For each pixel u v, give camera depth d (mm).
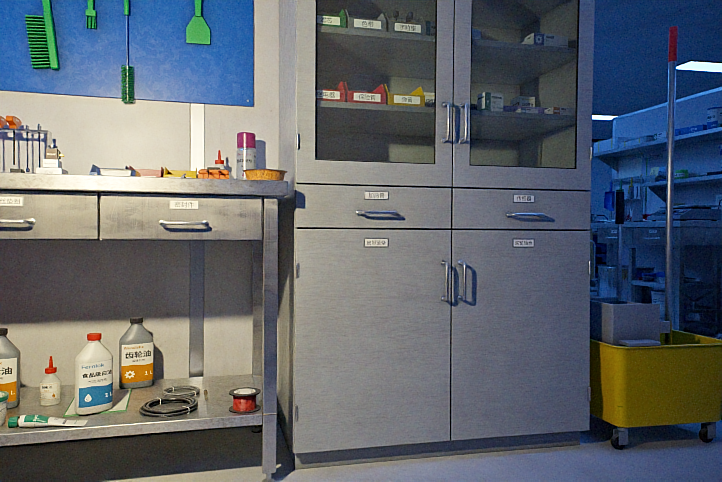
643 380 1961
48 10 1958
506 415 1901
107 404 1681
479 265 1873
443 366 1847
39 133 1897
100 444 1995
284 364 1969
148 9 2059
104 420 1611
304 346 1741
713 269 4219
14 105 1976
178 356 2108
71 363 2025
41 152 1996
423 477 1732
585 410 1970
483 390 1881
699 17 4725
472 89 2352
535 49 1937
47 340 2007
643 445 2022
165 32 2073
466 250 1862
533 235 1917
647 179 4951
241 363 2161
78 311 2028
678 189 4840
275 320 1666
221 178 1709
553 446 1987
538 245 1922
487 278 1880
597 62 5919
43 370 2005
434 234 1835
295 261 1738
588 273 1967
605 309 2010
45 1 1955
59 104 2008
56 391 1756
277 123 2183
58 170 1596
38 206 1522
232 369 2154
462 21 1849
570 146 2063
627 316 1986
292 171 1794
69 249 2019
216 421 1634
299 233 1733
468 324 1866
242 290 2159
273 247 1662
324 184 1774
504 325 1896
